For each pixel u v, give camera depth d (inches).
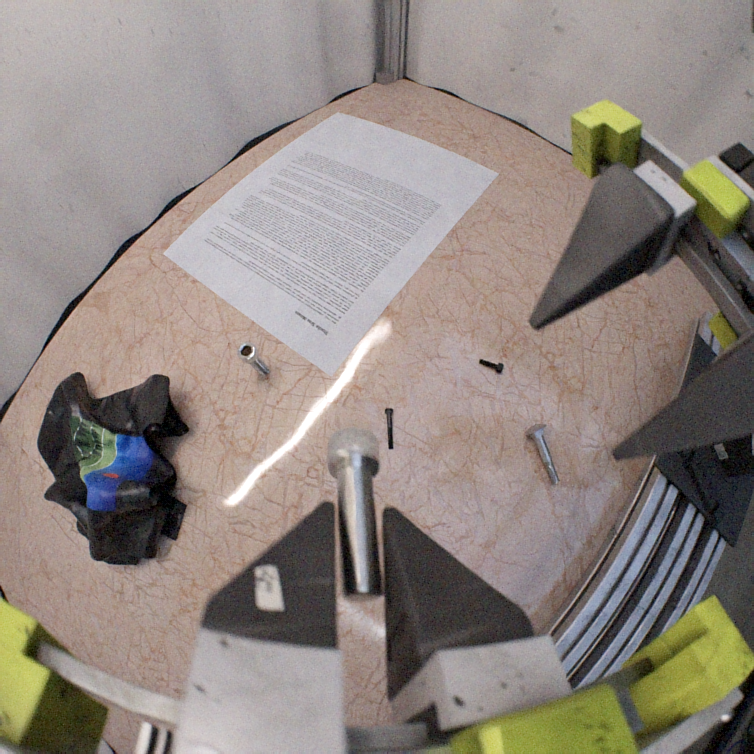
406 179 17.98
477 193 17.74
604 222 3.38
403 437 13.42
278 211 17.13
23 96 5.70
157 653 9.84
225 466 12.90
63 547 11.00
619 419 13.66
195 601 10.96
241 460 13.00
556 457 13.16
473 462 13.12
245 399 13.81
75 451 11.21
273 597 2.29
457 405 13.85
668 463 11.18
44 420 11.42
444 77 21.15
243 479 12.76
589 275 3.50
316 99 20.04
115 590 10.67
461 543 12.11
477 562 11.85
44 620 9.27
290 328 14.84
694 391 2.70
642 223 3.08
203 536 11.92
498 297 15.49
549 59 14.81
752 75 6.19
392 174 18.11
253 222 16.90
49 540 11.00
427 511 12.52
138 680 9.10
